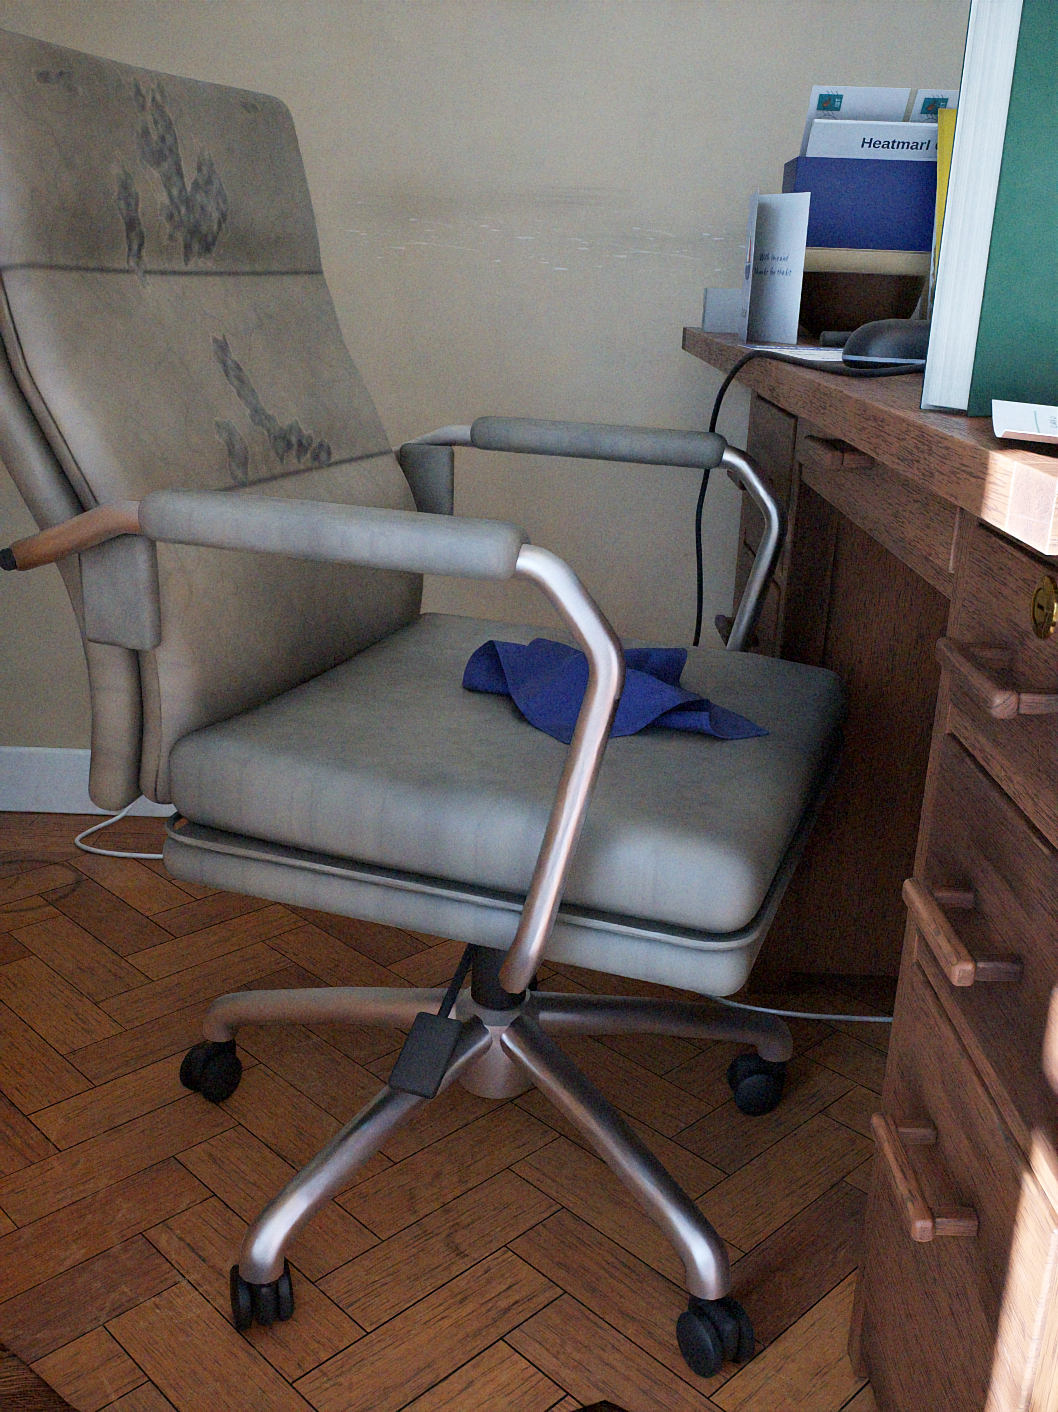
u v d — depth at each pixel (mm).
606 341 1838
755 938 896
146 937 1689
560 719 1107
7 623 1970
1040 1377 689
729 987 891
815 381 898
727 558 1932
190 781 1005
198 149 1158
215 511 854
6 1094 1365
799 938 1590
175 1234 1179
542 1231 1200
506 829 912
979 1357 770
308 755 993
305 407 1248
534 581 804
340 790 956
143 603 936
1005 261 662
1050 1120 681
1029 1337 698
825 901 1575
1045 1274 681
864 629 1470
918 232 1578
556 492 1904
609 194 1778
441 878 953
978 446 564
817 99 1514
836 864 1559
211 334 1153
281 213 1267
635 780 983
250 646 1090
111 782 1050
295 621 1162
